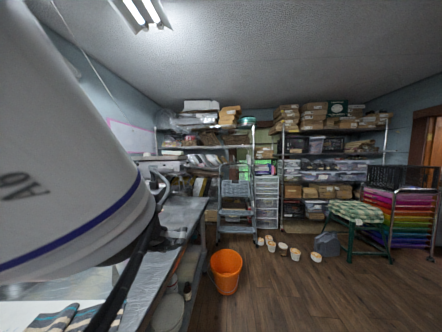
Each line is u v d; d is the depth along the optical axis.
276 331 0.743
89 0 0.611
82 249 0.065
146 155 1.279
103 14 0.671
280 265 1.189
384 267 1.151
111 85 1.109
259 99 1.710
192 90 1.452
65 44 0.804
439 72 1.197
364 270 1.125
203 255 1.041
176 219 0.714
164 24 0.635
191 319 0.804
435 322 0.772
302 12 0.676
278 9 0.661
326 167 1.638
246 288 0.987
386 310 0.835
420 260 1.221
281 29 0.766
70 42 0.829
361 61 1.040
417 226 1.204
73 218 0.053
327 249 1.263
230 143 1.608
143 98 1.513
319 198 1.777
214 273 0.915
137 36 0.796
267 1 0.626
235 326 0.768
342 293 0.941
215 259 1.085
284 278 1.063
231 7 0.649
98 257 0.078
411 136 1.380
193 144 1.648
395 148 1.530
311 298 0.911
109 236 0.074
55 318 0.272
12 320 0.276
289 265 1.188
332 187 1.621
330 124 1.542
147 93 1.504
